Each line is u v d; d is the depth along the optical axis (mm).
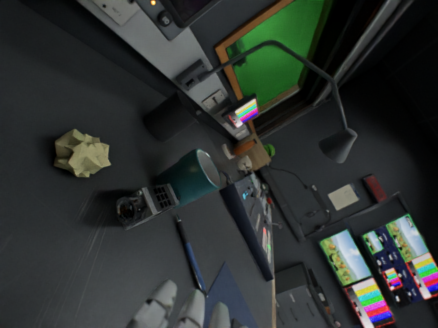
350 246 1767
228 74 676
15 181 130
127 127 316
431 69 1245
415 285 1537
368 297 1678
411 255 1568
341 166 1892
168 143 437
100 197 197
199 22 424
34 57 202
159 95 563
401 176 1691
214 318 97
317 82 1550
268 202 1395
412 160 1659
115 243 183
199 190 281
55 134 184
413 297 1536
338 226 1881
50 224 138
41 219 134
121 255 182
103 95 299
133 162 282
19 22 203
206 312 239
